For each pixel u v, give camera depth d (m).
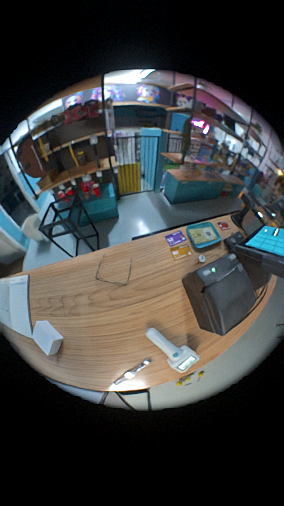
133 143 2.575
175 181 1.530
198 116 0.643
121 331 0.246
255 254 0.194
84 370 0.134
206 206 1.995
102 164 0.998
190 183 1.543
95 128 0.773
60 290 0.295
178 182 1.471
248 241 0.254
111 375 0.142
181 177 1.471
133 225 1.653
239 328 0.211
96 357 0.181
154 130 1.175
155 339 0.212
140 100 1.271
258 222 0.500
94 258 0.373
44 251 1.348
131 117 3.250
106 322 0.258
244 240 0.271
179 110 0.601
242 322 0.222
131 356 0.198
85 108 0.308
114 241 1.495
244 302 0.159
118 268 0.357
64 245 1.431
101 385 0.101
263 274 0.206
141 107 2.764
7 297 0.183
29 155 0.371
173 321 0.265
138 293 0.315
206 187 1.711
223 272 0.215
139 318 0.272
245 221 0.516
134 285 0.328
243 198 0.386
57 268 0.339
